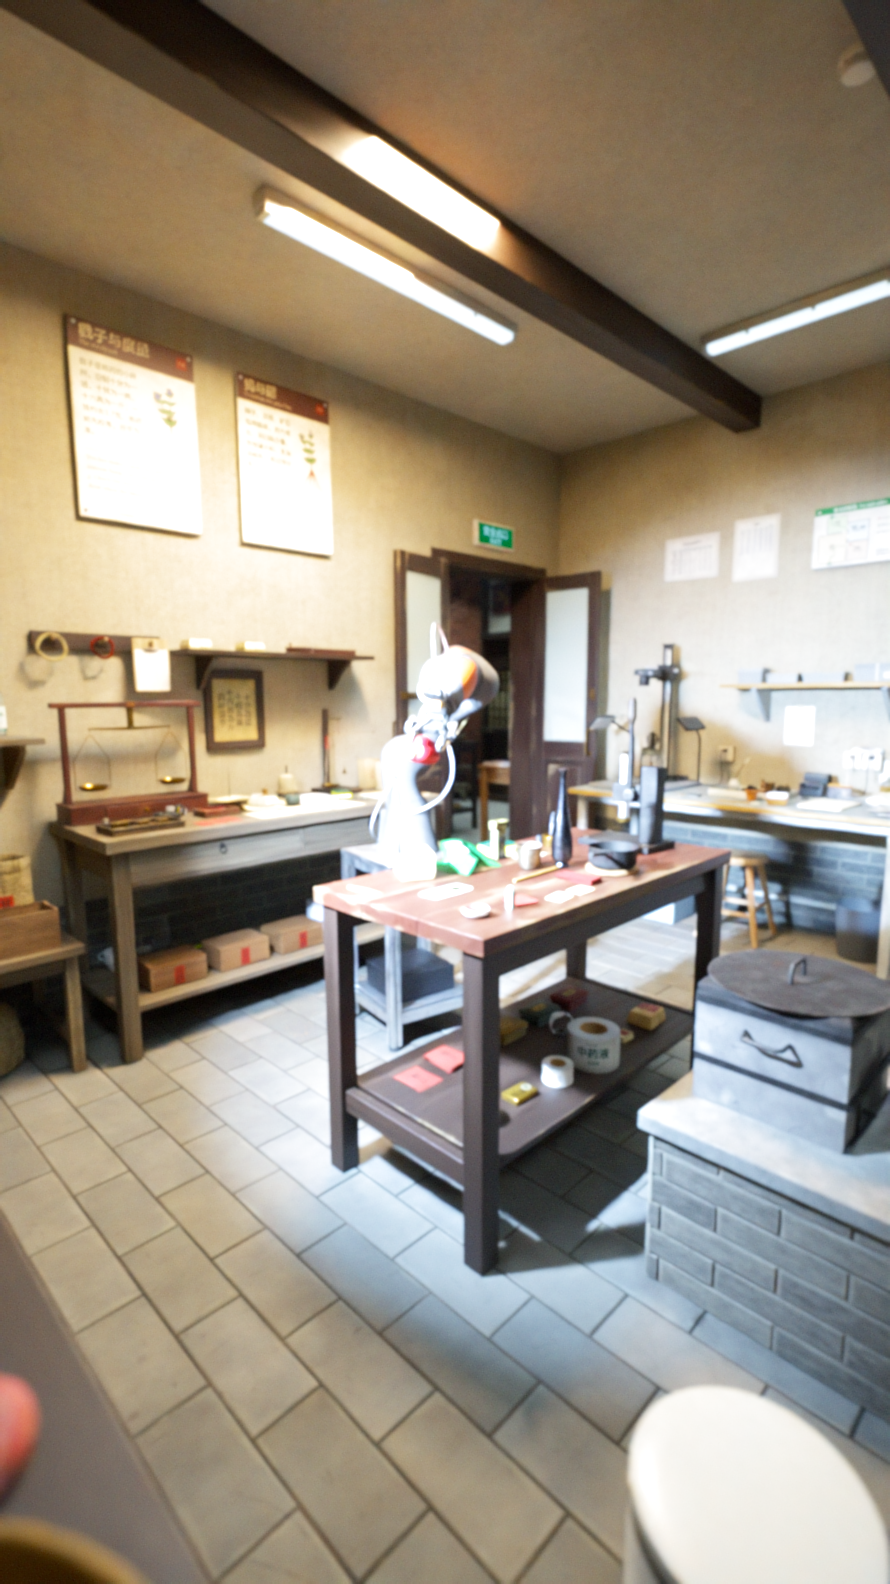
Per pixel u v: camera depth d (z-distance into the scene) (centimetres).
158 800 295.3
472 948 152.6
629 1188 193.3
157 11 162.2
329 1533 114.0
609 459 464.6
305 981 334.8
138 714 306.6
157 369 295.7
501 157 218.6
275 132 187.5
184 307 301.5
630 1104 232.6
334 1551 111.9
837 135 210.8
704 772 441.6
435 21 174.3
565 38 179.1
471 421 427.3
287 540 345.5
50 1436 45.7
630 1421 131.3
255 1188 194.1
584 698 466.9
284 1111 230.1
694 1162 152.4
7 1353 51.5
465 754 937.8
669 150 216.2
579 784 476.3
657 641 454.4
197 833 266.8
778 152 217.3
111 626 295.5
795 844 408.3
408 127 206.8
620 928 407.7
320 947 321.4
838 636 381.8
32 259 263.8
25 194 233.2
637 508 454.5
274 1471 123.5
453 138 211.0
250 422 326.5
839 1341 135.0
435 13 172.3
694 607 435.2
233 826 276.9
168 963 275.7
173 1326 151.7
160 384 297.2
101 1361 143.8
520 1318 153.1
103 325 280.0
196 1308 156.1
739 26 176.2
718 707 431.3
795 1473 81.4
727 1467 81.9
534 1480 121.9
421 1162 204.4
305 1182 196.3
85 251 263.2
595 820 474.2
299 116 188.7
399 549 379.8
